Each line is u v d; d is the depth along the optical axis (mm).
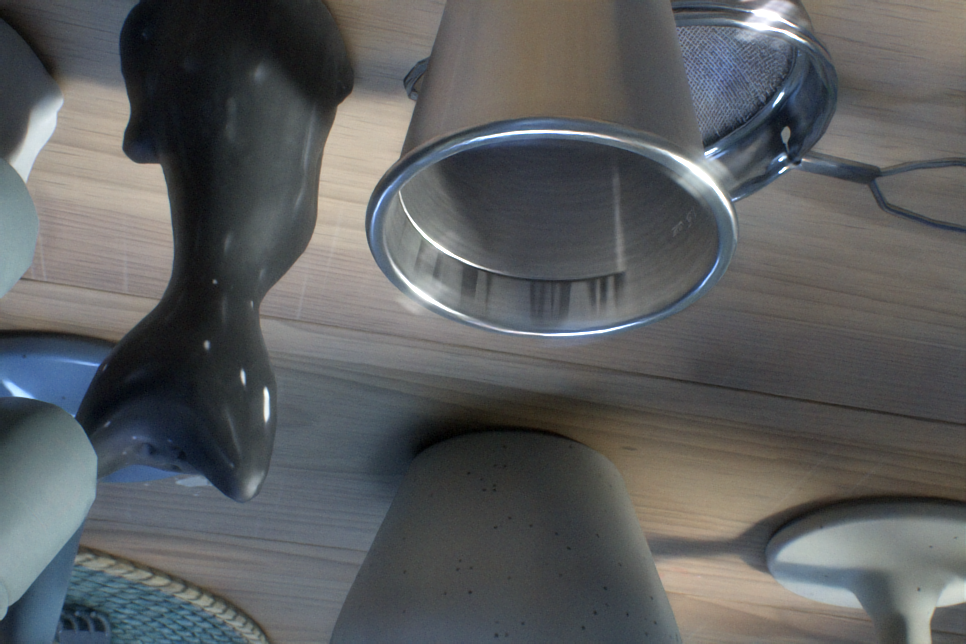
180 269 269
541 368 434
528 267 186
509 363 433
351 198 362
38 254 393
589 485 458
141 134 287
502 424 469
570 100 151
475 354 429
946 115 323
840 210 356
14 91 308
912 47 304
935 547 508
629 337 415
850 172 305
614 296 182
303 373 445
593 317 182
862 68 310
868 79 313
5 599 129
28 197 128
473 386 447
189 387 249
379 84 322
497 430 470
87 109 337
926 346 411
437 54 169
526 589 417
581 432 471
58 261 395
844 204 353
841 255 373
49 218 377
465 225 184
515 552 426
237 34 279
